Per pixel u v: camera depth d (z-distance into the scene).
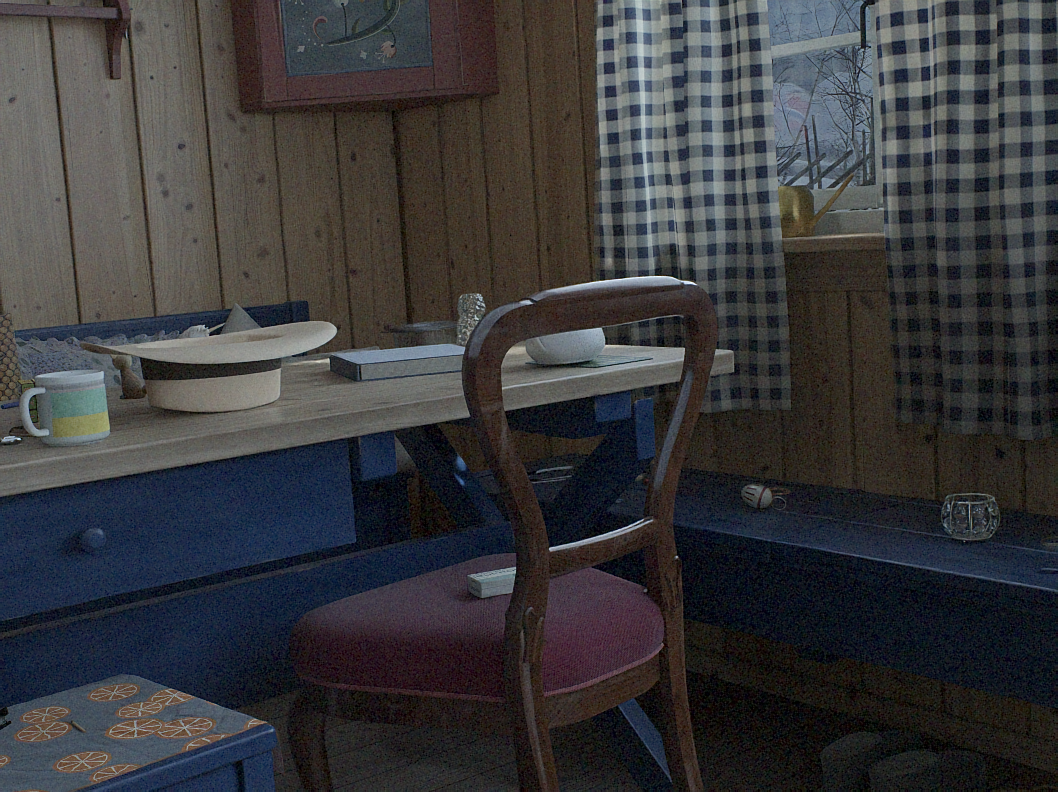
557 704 1.847
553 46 3.260
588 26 3.164
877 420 2.698
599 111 2.961
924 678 2.690
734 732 2.778
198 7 3.412
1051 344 2.288
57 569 1.779
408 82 3.361
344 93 3.379
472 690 1.837
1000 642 2.093
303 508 1.992
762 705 2.918
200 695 2.233
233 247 3.501
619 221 2.975
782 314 2.727
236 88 3.483
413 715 1.885
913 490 2.656
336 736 2.894
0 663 2.036
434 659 1.854
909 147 2.429
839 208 2.793
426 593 2.019
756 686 3.004
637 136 2.860
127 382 2.286
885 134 2.459
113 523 1.821
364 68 3.370
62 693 1.795
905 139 2.429
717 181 2.755
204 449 1.840
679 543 2.550
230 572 3.073
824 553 2.288
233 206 3.495
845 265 2.690
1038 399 2.274
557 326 1.746
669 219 2.925
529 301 1.720
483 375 1.679
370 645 1.895
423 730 2.897
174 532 1.874
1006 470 2.501
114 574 1.826
